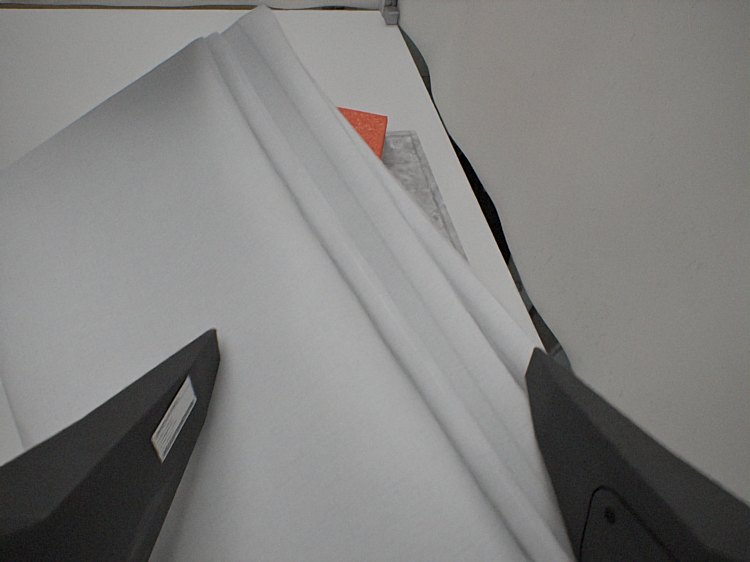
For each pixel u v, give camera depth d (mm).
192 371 101
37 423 121
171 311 129
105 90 553
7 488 67
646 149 313
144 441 85
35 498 66
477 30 494
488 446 116
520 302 471
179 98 149
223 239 127
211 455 115
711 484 78
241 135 137
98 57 582
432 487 98
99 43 596
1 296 137
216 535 108
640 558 79
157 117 150
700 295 298
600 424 91
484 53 489
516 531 111
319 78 618
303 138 148
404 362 124
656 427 338
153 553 107
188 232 132
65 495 67
